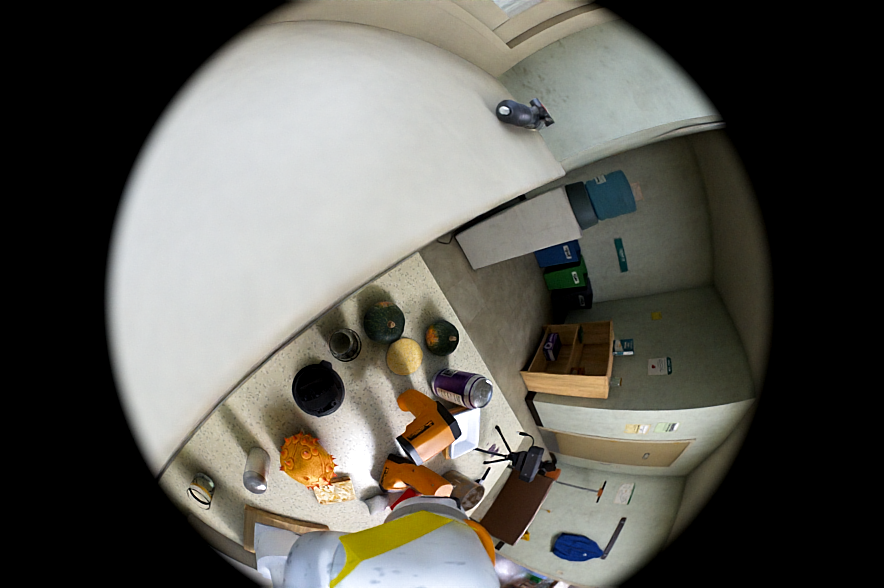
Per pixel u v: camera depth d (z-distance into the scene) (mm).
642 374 1204
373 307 320
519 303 2039
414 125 52
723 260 606
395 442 334
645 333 1495
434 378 394
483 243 1412
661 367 1074
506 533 469
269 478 169
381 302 330
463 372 367
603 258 2126
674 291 1476
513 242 1254
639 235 1607
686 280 1286
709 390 480
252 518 95
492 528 520
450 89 73
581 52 69
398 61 52
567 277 2301
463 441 408
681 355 950
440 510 95
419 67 61
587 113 134
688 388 695
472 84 96
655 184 1132
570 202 879
